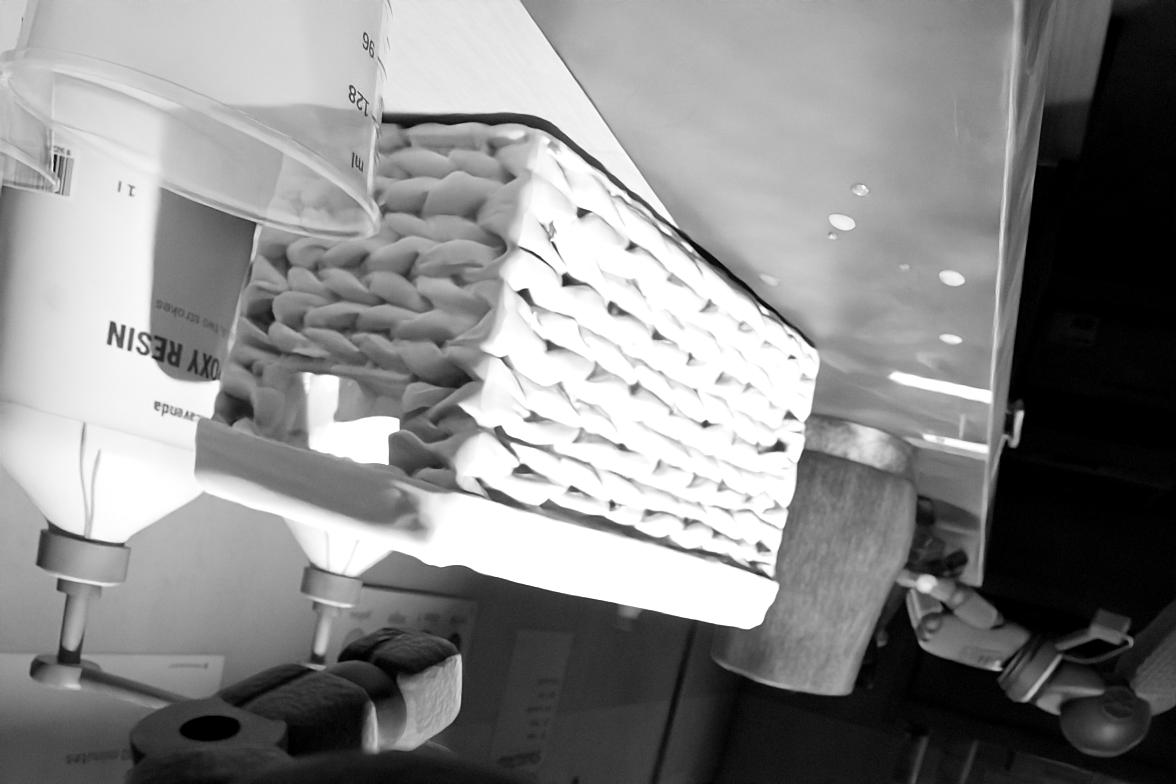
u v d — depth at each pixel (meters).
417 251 0.329
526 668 1.498
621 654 1.883
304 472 0.342
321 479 0.337
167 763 0.103
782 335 0.435
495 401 0.310
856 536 0.627
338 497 0.333
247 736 0.112
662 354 0.373
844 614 0.647
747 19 0.224
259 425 0.368
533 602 1.456
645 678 2.066
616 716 1.963
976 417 0.534
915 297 0.374
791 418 0.642
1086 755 2.348
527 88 0.285
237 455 0.363
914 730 2.565
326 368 0.351
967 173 0.269
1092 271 2.440
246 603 0.895
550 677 1.594
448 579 1.212
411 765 0.065
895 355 0.457
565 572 0.357
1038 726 2.713
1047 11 0.229
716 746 2.890
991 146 0.252
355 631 1.047
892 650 2.808
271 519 0.894
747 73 0.247
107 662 0.769
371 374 0.338
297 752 0.116
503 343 0.307
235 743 0.110
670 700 2.293
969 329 0.395
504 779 0.065
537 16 0.246
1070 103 1.393
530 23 0.249
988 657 0.820
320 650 0.621
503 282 0.305
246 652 0.913
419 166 0.327
